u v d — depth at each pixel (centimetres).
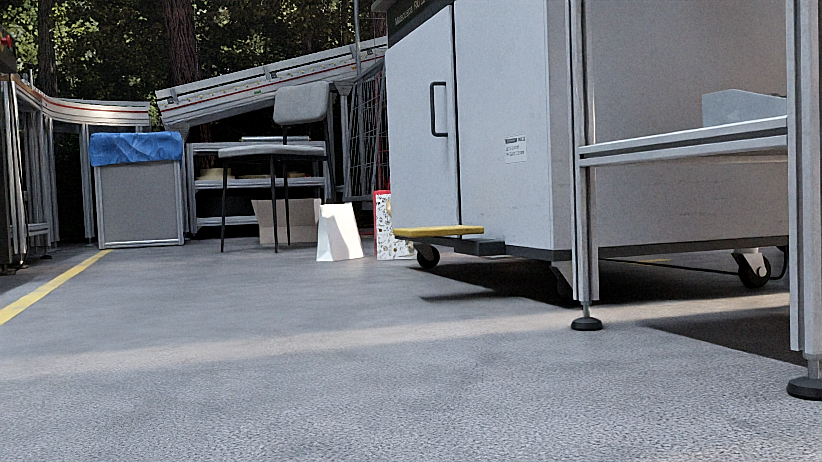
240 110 525.9
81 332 130.0
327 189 500.5
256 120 539.3
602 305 137.6
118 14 508.7
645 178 136.7
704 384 79.8
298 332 121.5
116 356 107.5
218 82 474.9
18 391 88.7
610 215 134.8
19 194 284.1
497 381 84.5
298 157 332.3
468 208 168.6
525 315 129.7
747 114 89.6
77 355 109.4
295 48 546.0
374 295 164.8
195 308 155.1
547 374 86.9
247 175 496.0
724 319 118.3
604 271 195.6
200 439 67.7
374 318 132.9
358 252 276.0
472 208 166.3
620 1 133.9
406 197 209.2
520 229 143.6
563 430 66.2
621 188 135.3
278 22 541.6
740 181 143.2
